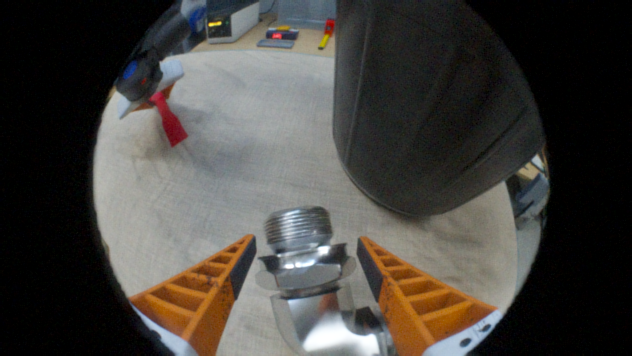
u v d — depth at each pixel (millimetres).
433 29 75
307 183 268
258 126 311
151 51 129
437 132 124
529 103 60
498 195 306
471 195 173
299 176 273
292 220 107
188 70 393
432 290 68
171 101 328
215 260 83
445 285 64
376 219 253
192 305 54
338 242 232
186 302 54
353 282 209
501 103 78
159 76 175
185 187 241
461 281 215
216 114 317
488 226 266
